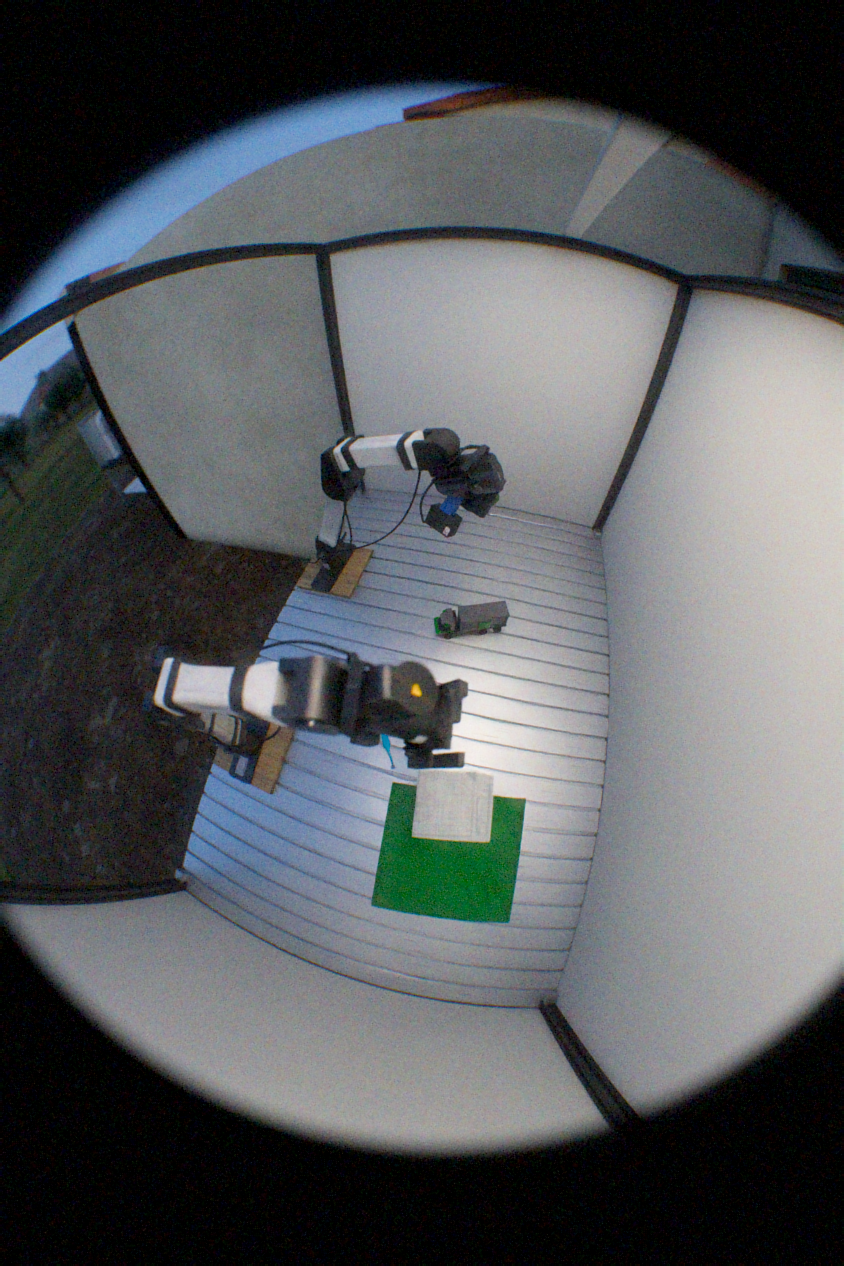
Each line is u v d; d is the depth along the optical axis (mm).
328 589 904
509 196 313
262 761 644
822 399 133
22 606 1836
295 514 1690
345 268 485
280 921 445
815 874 88
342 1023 224
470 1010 328
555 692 772
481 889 523
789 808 163
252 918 435
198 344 779
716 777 304
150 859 933
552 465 943
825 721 155
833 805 108
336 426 1149
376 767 681
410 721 367
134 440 1280
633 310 453
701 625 433
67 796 947
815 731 165
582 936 416
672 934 222
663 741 467
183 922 312
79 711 1315
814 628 194
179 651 1655
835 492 153
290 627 862
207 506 1782
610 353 579
